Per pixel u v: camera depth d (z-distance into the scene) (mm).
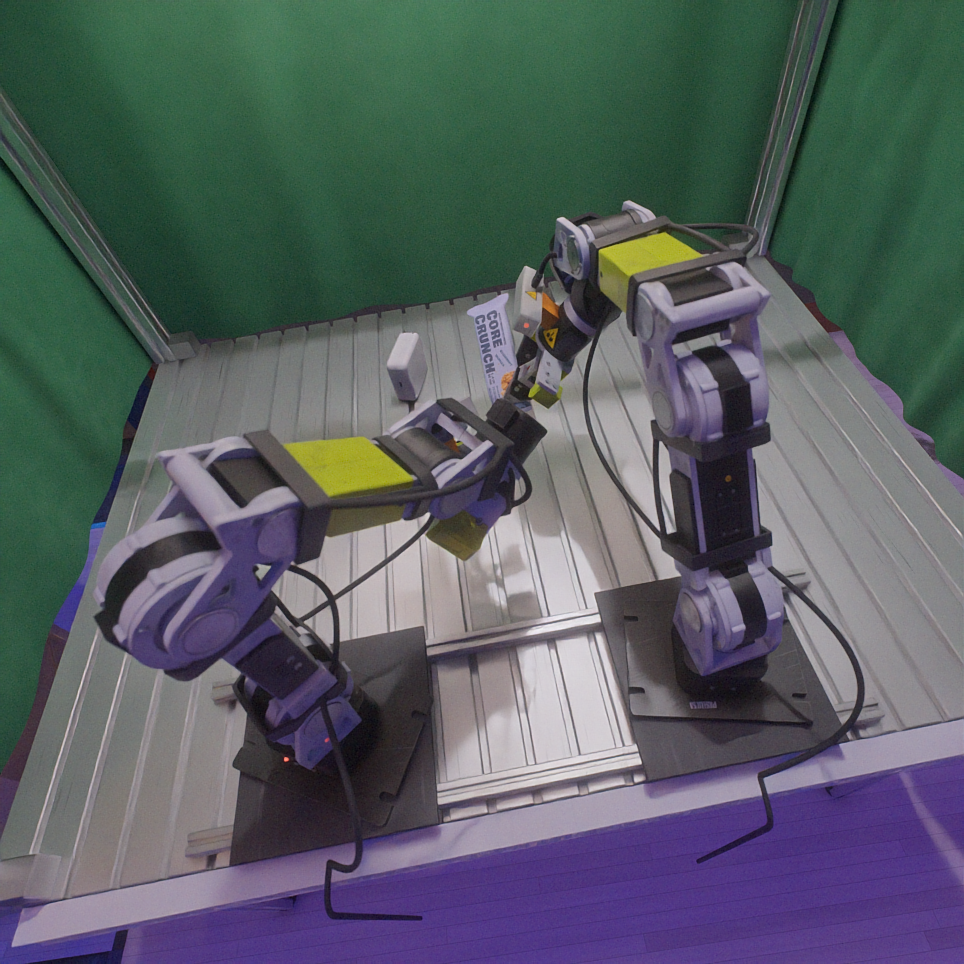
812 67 874
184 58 791
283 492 345
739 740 576
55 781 646
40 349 825
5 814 1020
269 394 1011
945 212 722
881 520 741
